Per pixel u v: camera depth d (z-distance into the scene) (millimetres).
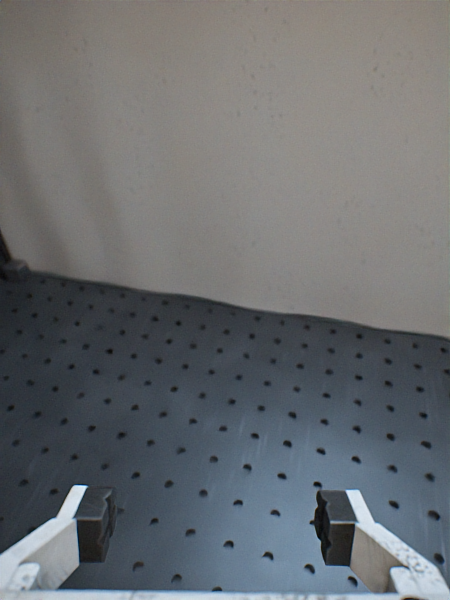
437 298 722
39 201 816
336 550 132
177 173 698
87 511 131
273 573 482
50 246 895
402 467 578
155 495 555
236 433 625
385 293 735
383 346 755
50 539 119
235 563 491
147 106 637
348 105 560
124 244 825
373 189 624
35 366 736
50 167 757
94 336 791
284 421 639
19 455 604
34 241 903
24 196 825
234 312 835
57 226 845
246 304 840
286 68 549
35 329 810
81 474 580
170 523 527
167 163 692
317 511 147
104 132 678
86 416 653
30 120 704
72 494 138
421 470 574
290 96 569
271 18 516
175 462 591
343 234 688
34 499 555
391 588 110
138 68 603
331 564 134
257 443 611
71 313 844
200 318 824
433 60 499
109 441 619
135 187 733
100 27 577
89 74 623
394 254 680
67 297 884
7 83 670
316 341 768
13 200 841
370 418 639
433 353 739
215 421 641
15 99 685
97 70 616
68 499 135
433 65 502
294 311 825
